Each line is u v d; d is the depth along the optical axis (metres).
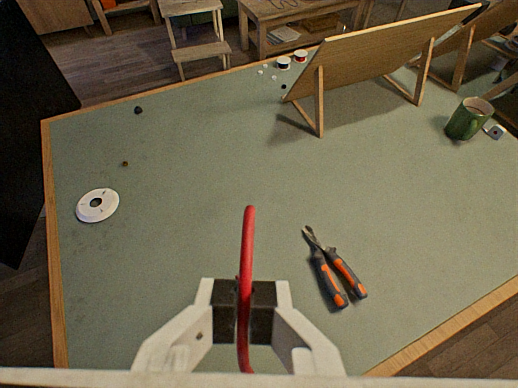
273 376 0.066
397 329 0.529
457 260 0.606
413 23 0.649
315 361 0.077
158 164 0.765
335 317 0.541
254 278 0.585
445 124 0.853
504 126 0.848
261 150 0.794
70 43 2.584
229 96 0.935
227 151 0.792
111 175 0.744
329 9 2.191
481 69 1.021
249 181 0.731
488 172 0.746
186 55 2.013
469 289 0.571
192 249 0.622
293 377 0.066
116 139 0.821
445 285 0.575
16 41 1.451
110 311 0.548
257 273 0.591
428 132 0.834
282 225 0.656
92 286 0.576
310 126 0.848
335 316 0.542
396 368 0.493
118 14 2.899
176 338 0.082
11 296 1.286
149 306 0.554
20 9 1.502
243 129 0.843
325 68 0.735
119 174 0.745
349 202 0.692
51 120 0.869
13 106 1.390
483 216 0.668
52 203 0.693
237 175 0.742
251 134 0.831
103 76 2.281
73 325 0.534
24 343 1.175
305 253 0.616
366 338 0.520
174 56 2.006
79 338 0.521
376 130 0.839
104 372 0.064
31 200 1.449
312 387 0.063
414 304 0.554
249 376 0.065
